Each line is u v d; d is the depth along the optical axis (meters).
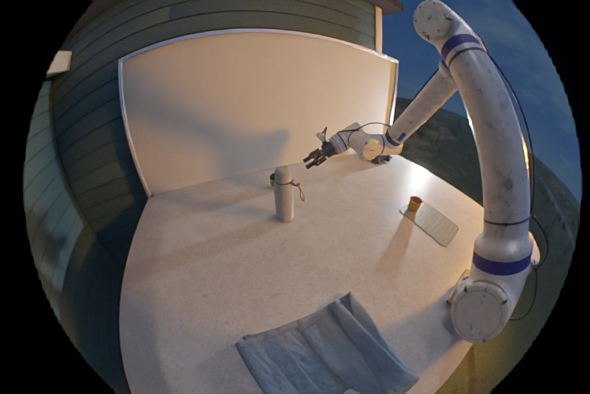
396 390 0.139
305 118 1.012
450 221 0.646
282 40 0.703
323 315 0.366
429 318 0.305
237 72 0.709
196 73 0.616
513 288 0.085
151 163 0.706
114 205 0.721
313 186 0.909
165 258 0.466
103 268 0.616
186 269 0.450
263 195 0.831
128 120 0.530
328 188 0.895
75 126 0.320
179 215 0.670
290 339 0.309
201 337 0.274
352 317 0.348
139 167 0.667
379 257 0.527
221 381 0.179
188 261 0.478
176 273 0.427
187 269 0.451
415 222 0.661
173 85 0.587
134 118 0.547
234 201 0.783
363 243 0.585
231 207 0.744
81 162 0.444
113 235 0.774
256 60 0.715
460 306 0.182
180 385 0.122
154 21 0.365
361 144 0.658
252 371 0.215
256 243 0.581
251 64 0.717
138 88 0.487
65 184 0.338
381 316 0.349
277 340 0.303
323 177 0.993
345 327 0.328
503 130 0.132
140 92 0.504
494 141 0.153
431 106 0.425
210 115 0.761
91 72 0.253
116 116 0.529
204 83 0.663
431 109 0.435
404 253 0.530
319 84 0.931
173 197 0.784
